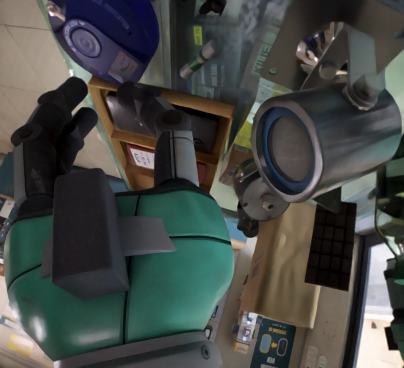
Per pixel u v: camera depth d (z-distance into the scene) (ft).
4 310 9.725
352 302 7.735
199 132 1.115
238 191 1.137
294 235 1.434
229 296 10.147
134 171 1.716
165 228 0.257
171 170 0.359
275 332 9.742
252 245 10.763
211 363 0.216
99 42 0.677
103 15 0.603
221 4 0.545
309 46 0.607
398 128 0.445
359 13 0.502
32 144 0.356
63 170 0.451
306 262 1.380
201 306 0.246
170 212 0.269
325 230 1.301
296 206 1.485
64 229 0.181
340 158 0.422
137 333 0.204
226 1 0.563
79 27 0.641
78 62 0.814
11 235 0.261
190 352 0.205
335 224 1.298
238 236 9.587
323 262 1.242
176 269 0.240
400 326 0.791
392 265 0.931
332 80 0.690
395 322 0.816
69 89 0.449
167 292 0.223
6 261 0.268
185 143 0.396
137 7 0.608
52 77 5.408
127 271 0.226
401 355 0.818
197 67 0.781
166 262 0.238
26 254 0.247
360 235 8.351
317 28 0.568
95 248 0.172
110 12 0.597
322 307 9.216
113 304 0.211
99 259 0.168
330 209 0.845
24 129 0.375
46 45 4.497
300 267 1.376
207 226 0.281
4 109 7.467
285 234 1.445
